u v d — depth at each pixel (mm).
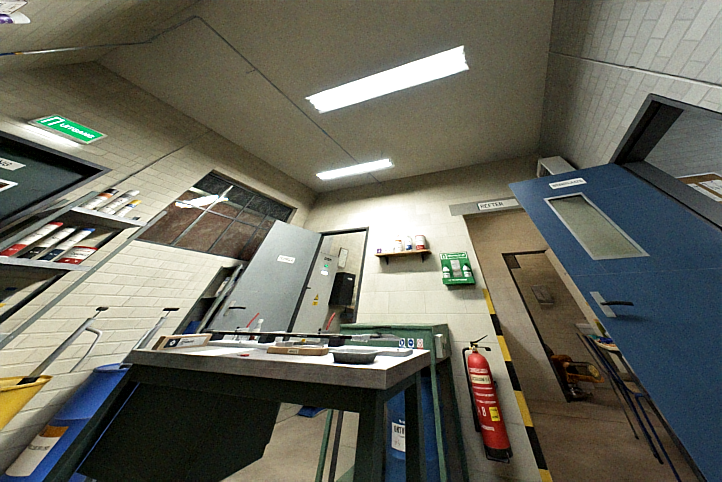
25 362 1166
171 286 1780
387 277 2207
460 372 1481
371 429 470
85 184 1580
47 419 1162
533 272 4472
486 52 1828
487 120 2476
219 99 2227
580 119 1780
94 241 1519
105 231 1580
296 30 1683
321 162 3166
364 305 2052
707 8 797
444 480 951
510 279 3774
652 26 995
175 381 688
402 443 1106
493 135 2686
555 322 3748
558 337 3588
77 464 612
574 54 1545
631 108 1276
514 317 3337
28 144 1423
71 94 1685
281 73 1986
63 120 1570
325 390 552
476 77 2022
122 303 1526
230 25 1653
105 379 1216
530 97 2211
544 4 1543
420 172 3395
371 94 1819
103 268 1510
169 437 602
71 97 1679
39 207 1372
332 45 1778
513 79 2040
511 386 1358
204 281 1986
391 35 1715
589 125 1702
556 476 1399
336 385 553
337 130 2609
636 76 1167
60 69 1683
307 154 3005
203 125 2525
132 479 555
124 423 666
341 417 1480
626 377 1949
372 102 2262
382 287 2139
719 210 1171
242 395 600
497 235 4508
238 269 2047
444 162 3169
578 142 1941
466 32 1697
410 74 1685
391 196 3225
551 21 1633
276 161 3143
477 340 1524
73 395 1178
